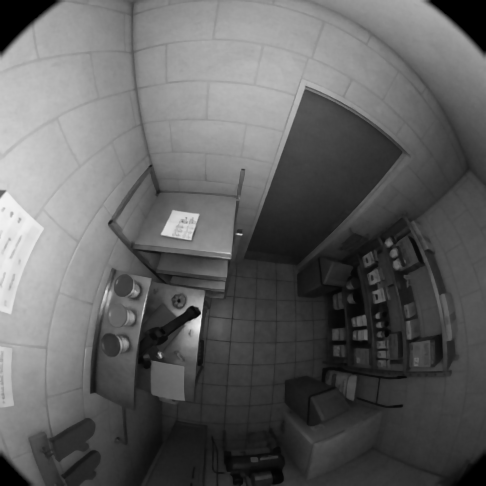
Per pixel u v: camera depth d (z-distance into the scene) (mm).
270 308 1901
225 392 1288
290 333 1766
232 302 1867
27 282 136
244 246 1721
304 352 1650
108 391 329
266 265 2203
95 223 453
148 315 882
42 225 189
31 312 135
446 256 538
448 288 482
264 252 1985
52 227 232
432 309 608
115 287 502
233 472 375
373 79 205
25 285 128
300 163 846
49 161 149
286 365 1545
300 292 1958
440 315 395
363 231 1252
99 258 506
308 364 1567
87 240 418
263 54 254
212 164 832
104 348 370
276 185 1042
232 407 1191
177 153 745
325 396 856
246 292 1961
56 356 185
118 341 404
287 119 544
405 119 289
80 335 342
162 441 723
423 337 588
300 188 1037
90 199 392
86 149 279
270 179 912
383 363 772
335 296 1879
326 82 319
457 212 393
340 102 400
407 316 718
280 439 902
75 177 281
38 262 184
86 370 311
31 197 126
